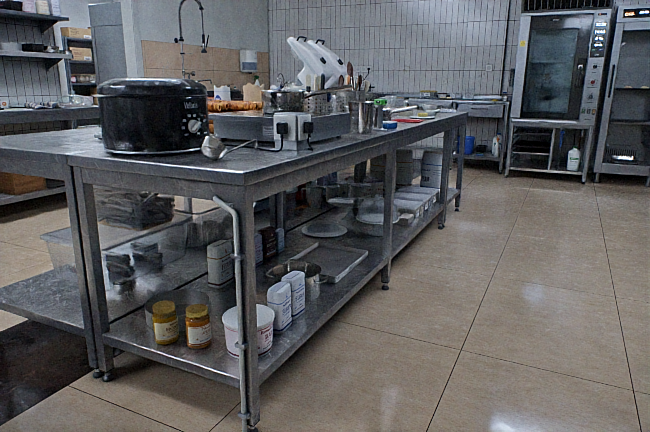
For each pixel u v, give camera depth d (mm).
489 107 5916
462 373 1891
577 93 5230
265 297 2073
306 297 2021
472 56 6428
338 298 2069
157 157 1535
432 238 3524
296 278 1855
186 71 6209
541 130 5980
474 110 6000
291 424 1603
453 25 6508
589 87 5169
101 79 6055
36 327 2216
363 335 2169
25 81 4404
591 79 5144
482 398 1743
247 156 1570
